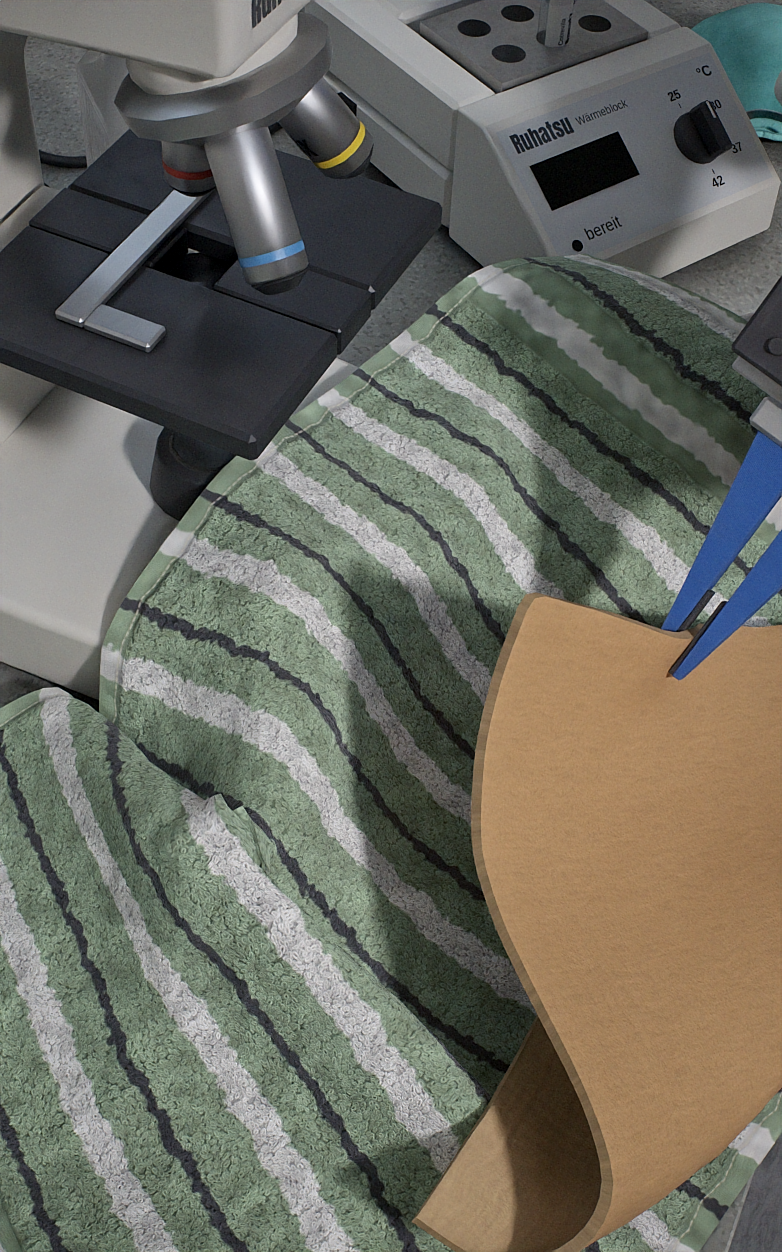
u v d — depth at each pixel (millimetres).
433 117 788
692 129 791
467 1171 491
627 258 784
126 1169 526
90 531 643
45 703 623
